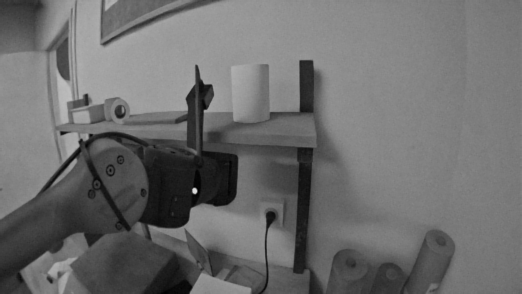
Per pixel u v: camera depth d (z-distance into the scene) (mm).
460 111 393
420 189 484
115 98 564
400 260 549
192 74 622
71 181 99
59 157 1298
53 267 442
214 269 659
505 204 190
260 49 544
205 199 263
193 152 227
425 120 443
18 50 967
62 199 91
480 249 249
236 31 551
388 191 520
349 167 543
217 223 729
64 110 1787
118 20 657
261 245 694
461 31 341
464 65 360
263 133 326
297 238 594
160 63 650
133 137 207
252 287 574
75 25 789
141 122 461
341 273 427
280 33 519
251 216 675
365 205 551
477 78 312
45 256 468
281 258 683
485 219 255
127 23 644
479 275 225
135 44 669
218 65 590
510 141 191
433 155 452
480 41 277
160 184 174
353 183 549
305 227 577
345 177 553
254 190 648
